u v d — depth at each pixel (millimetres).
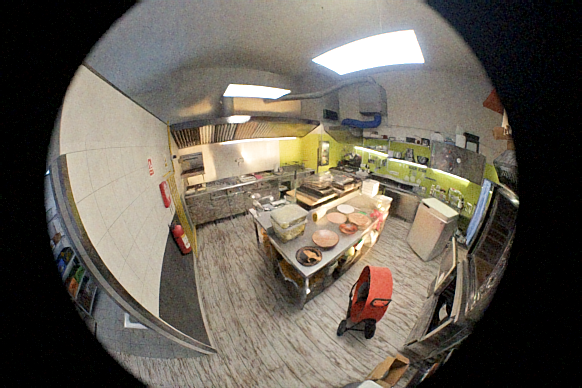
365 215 1750
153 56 1058
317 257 1155
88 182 192
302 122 3407
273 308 1351
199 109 2731
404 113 2398
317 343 862
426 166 2114
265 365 633
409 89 1976
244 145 3668
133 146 674
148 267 579
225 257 2200
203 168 3160
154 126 1155
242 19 1026
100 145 269
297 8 839
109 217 333
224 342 845
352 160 4346
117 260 300
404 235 2250
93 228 193
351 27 1081
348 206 2000
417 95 1861
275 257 1800
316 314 1227
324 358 668
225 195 3109
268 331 1048
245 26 1224
